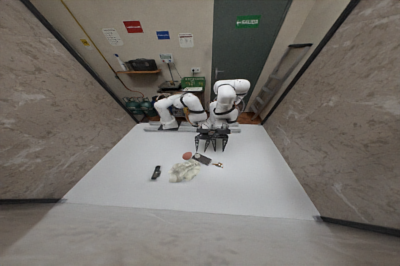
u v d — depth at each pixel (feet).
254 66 5.504
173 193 1.618
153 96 6.762
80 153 1.821
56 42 1.489
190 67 5.619
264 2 3.702
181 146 2.408
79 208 1.156
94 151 2.043
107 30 4.468
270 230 0.755
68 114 1.646
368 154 0.979
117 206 1.482
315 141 1.471
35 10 1.268
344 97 1.172
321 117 1.405
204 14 3.962
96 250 0.374
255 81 6.188
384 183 0.884
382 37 0.926
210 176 1.820
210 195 1.583
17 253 0.331
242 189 1.638
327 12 3.217
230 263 0.346
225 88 1.303
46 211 0.920
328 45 1.356
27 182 1.297
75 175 1.764
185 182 1.748
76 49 5.125
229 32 4.413
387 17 0.903
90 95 1.936
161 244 0.447
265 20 4.073
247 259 0.375
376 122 0.939
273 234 0.670
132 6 3.868
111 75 6.193
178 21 4.151
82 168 1.859
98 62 5.599
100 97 2.112
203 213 1.328
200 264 0.332
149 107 7.243
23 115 1.250
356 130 1.065
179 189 1.663
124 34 4.562
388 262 0.413
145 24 4.265
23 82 1.241
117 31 4.487
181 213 1.231
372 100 0.968
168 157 2.168
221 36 4.533
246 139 2.537
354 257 0.436
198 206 1.475
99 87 2.086
